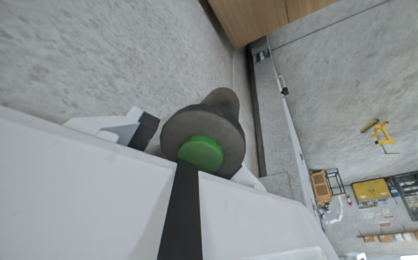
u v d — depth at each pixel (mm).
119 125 59
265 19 276
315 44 1105
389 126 2351
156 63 132
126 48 108
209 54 242
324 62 1248
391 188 5957
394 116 2100
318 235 100
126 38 110
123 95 99
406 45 1160
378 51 1191
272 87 328
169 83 142
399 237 5345
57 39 72
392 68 1353
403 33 1073
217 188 62
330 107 1794
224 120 80
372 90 1593
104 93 88
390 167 4871
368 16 959
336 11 923
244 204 67
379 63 1295
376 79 1459
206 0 290
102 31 94
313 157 3251
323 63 1255
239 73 383
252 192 80
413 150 3555
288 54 1159
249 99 411
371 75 1409
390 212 5971
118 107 94
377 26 1019
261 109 313
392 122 2247
